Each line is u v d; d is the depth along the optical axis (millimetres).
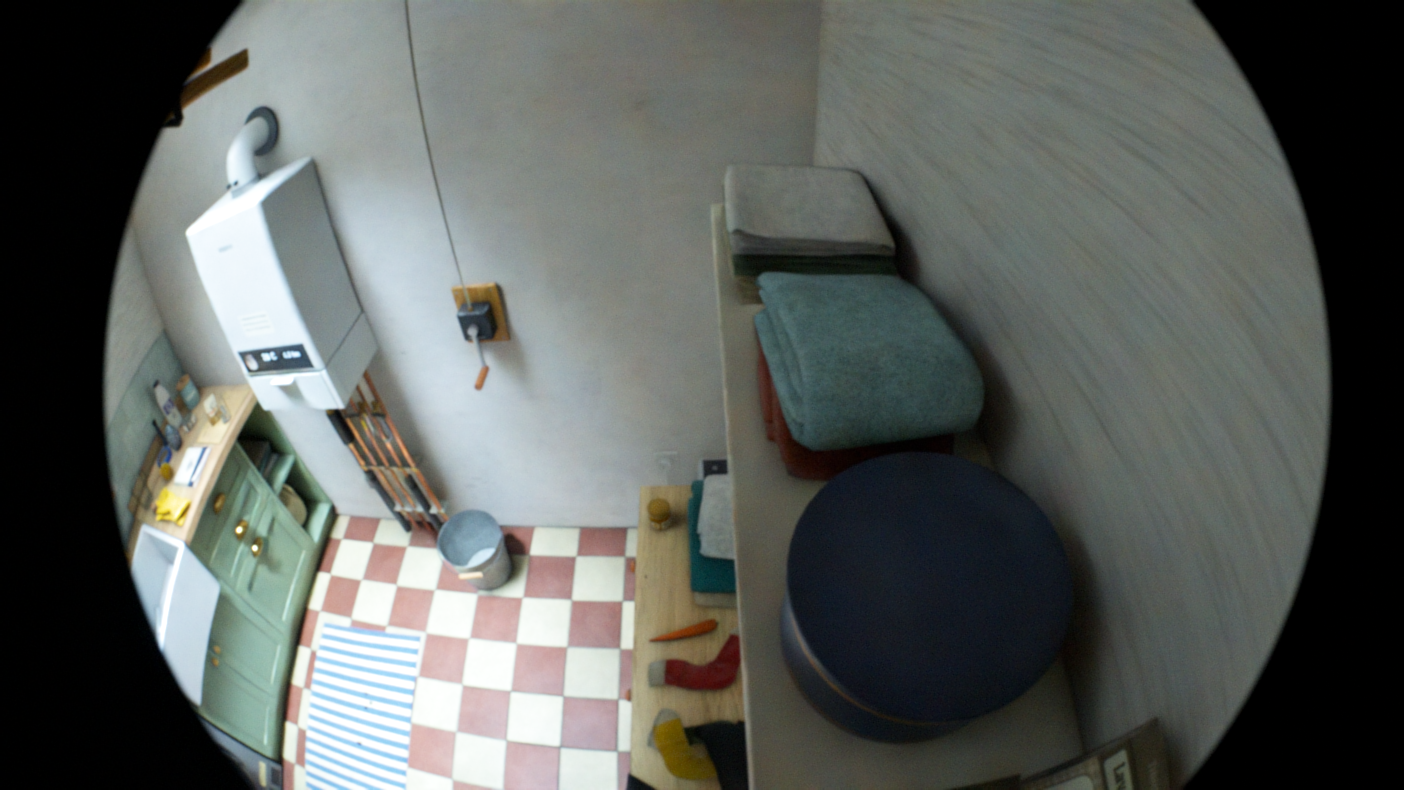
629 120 1167
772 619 381
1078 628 327
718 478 1323
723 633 1211
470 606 1966
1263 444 161
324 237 1212
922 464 370
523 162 1216
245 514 1499
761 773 294
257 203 889
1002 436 477
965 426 426
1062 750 273
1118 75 240
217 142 954
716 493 1280
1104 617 296
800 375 443
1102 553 312
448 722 1583
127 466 1040
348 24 865
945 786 273
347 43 902
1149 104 218
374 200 1229
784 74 1103
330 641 1735
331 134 1069
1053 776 187
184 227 1107
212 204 1094
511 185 1255
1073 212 336
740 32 1030
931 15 503
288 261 1055
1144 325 271
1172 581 229
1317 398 113
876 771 289
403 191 1225
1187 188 206
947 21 469
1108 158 279
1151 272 257
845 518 338
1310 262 108
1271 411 155
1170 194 224
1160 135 218
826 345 442
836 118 1002
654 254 1422
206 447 1338
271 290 1054
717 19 1007
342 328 1343
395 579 2019
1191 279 219
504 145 1179
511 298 1489
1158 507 255
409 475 1956
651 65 1077
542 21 976
